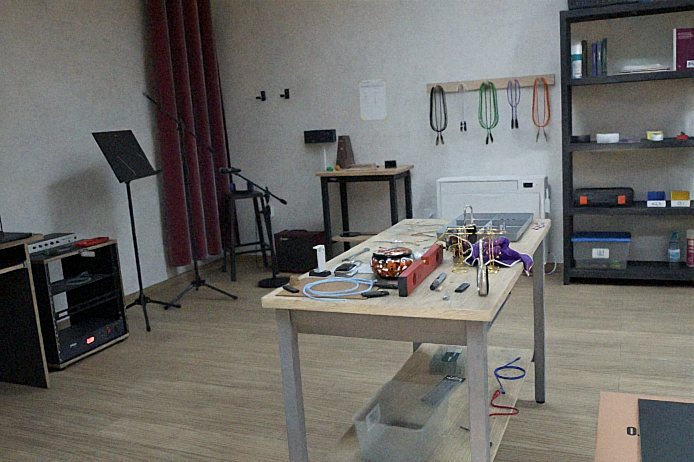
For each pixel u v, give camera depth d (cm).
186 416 274.5
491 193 459.1
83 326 367.5
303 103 518.0
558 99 442.5
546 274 460.1
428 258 181.5
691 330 331.7
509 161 463.3
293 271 515.1
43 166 389.7
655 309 368.4
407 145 490.8
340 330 175.7
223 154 527.3
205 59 512.7
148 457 242.0
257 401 284.8
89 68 422.3
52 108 395.3
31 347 309.1
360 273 189.0
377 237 241.5
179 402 289.0
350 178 468.9
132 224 405.9
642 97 421.8
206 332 384.3
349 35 492.5
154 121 481.2
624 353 308.6
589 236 429.7
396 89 486.0
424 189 492.0
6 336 314.8
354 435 203.2
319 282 178.9
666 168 424.0
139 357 349.5
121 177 380.5
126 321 378.2
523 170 460.6
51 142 394.9
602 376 285.0
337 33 495.9
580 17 426.5
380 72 488.4
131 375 324.5
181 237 485.5
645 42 415.1
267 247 556.4
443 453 188.7
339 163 494.9
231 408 279.5
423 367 253.2
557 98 442.6
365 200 512.7
